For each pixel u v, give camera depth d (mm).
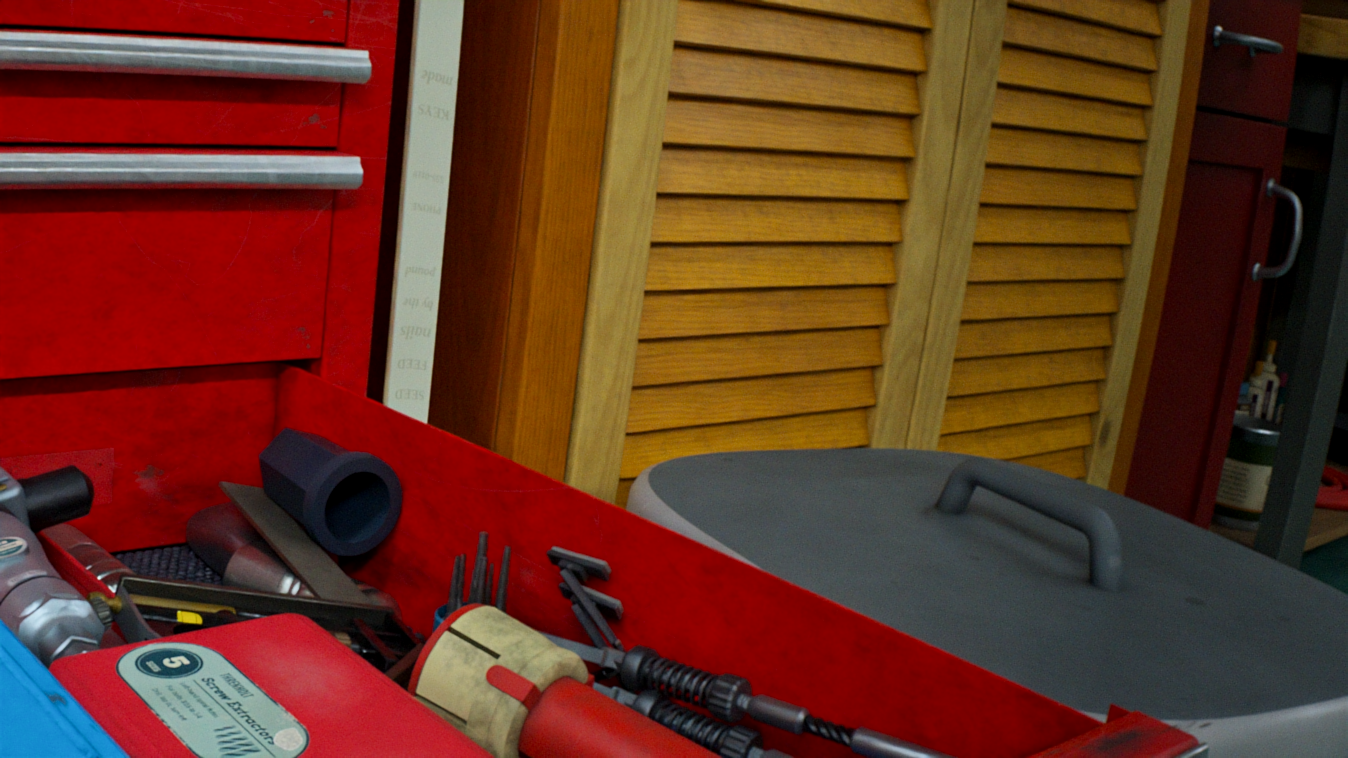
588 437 865
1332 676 562
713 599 517
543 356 834
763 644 497
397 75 911
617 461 883
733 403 934
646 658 514
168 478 759
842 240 941
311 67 680
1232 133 1335
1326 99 1469
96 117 661
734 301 913
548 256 816
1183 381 1417
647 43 805
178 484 763
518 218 824
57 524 630
